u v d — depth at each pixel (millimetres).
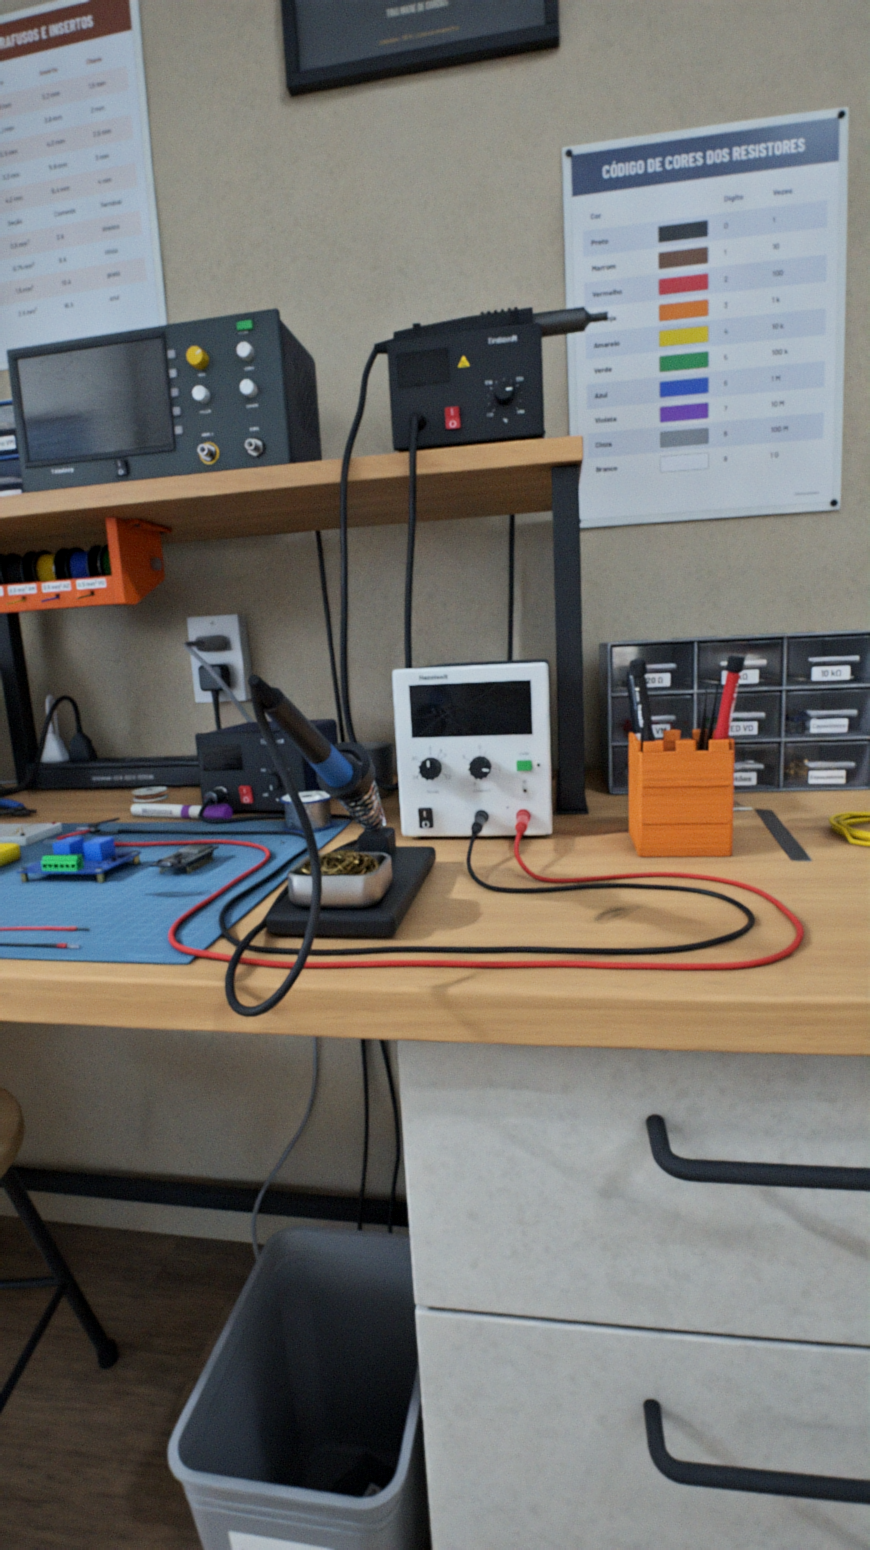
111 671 1031
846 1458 384
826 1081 348
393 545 934
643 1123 368
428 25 813
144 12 866
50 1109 1191
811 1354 376
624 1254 383
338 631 966
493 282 859
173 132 887
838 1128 352
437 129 839
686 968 353
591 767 944
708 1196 369
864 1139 350
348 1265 817
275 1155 1133
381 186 860
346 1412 842
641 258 825
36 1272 1126
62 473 732
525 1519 427
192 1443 617
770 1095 354
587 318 674
